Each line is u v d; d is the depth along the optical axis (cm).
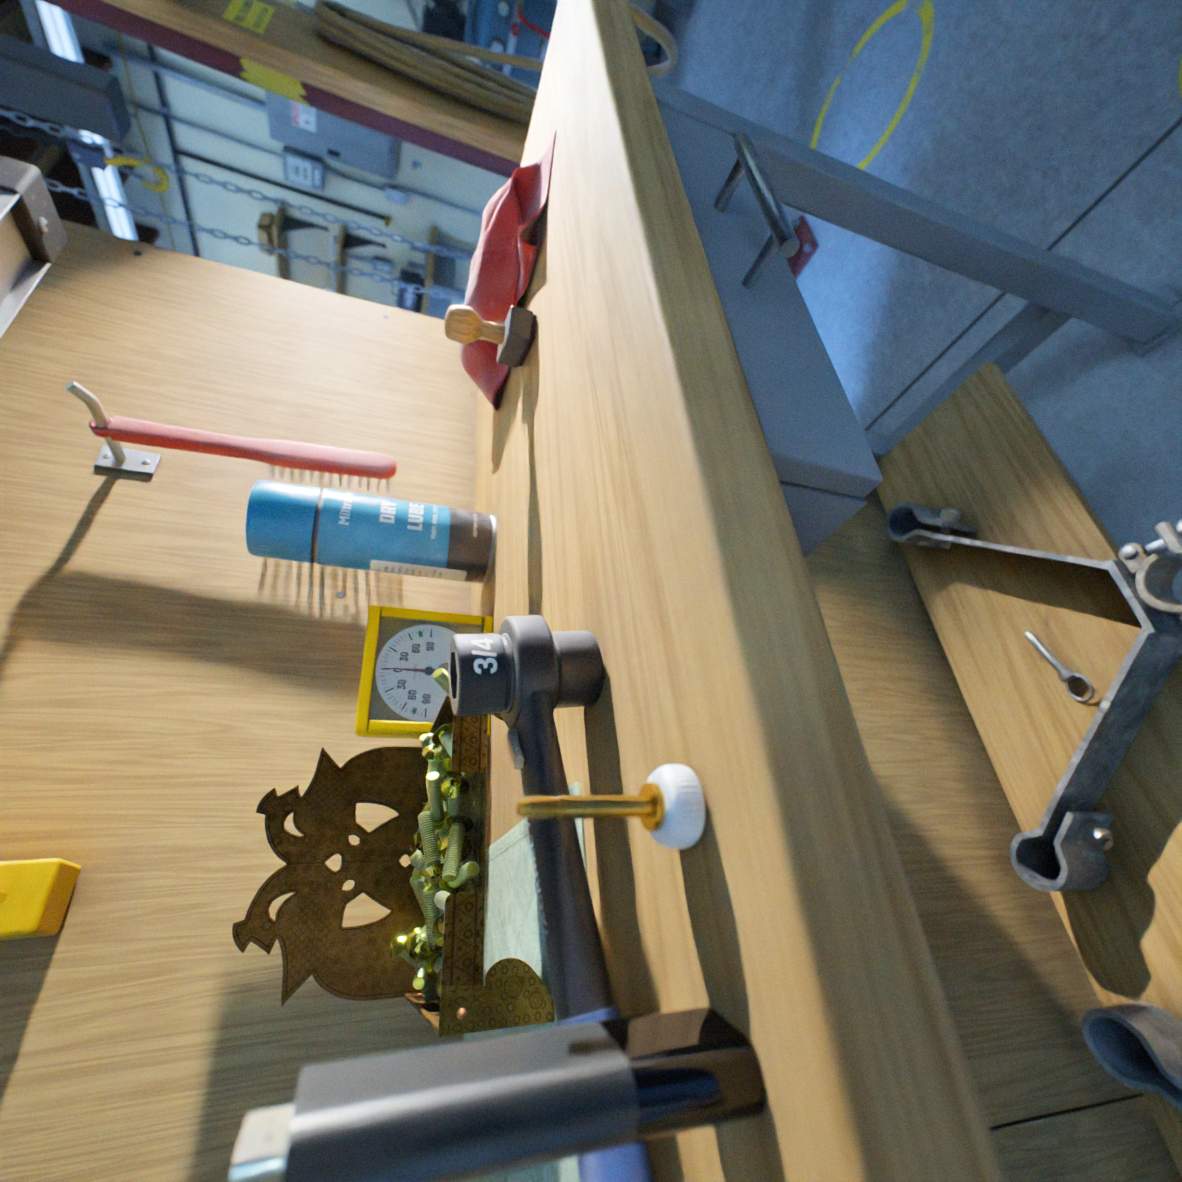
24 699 45.5
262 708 51.0
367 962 37.2
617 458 26.5
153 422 61.2
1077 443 87.1
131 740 46.5
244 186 338.7
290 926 36.7
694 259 27.3
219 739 48.6
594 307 32.6
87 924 40.4
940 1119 11.8
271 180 337.1
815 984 12.4
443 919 28.8
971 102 111.6
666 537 21.1
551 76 53.7
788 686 16.1
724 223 43.3
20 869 37.6
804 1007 12.5
